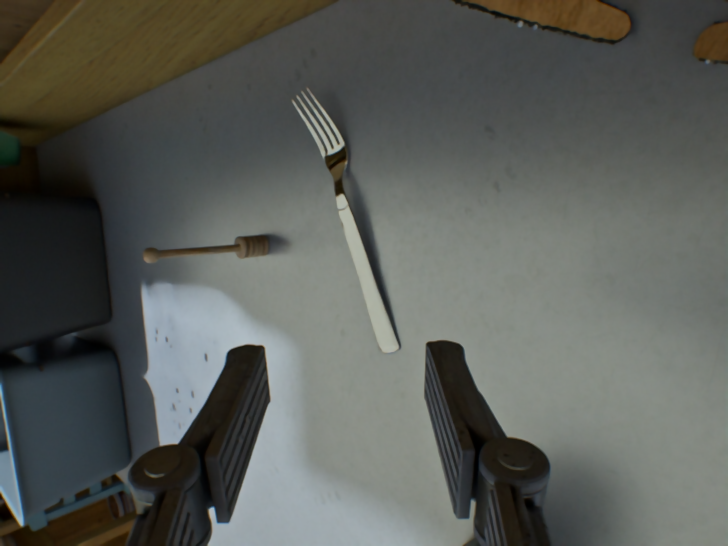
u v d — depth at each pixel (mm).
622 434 254
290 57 391
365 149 350
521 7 217
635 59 227
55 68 465
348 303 383
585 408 265
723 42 191
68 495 705
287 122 405
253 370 161
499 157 281
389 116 331
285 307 440
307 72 380
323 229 392
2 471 805
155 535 101
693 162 217
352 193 364
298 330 432
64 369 693
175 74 505
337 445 416
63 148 806
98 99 591
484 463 118
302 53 381
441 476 342
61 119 693
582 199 252
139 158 609
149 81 526
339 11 349
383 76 330
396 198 336
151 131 576
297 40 383
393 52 322
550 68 254
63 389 690
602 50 236
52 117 677
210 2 339
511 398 296
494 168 284
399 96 323
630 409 249
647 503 249
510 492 110
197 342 566
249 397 153
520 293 283
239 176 463
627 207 238
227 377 156
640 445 248
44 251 666
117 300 725
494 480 115
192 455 123
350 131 357
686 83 215
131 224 652
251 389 155
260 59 418
